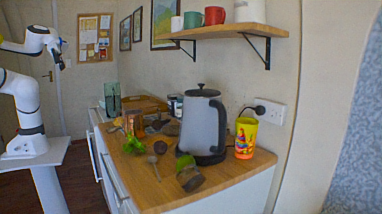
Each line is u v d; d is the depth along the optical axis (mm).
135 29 1874
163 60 1421
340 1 419
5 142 2116
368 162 426
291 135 639
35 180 852
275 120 661
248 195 636
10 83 741
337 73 452
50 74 2248
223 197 564
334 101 471
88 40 2417
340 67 443
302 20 514
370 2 381
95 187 1748
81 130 2653
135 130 801
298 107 582
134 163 637
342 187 482
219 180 554
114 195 1092
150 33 1529
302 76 554
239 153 668
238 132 654
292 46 587
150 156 655
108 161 975
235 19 600
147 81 1744
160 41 1411
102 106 1276
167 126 933
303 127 572
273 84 683
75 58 2392
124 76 2434
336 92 462
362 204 448
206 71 1014
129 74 2223
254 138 648
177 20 966
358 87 426
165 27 1320
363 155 433
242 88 820
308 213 560
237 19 589
